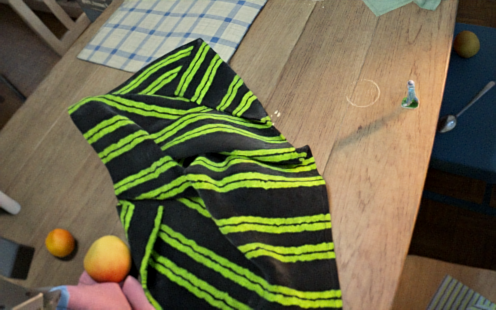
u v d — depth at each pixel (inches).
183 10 36.81
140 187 23.72
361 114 25.19
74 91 32.73
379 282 17.78
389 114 24.71
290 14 33.70
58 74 34.89
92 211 23.88
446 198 39.73
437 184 48.24
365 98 26.01
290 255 19.57
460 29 43.30
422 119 23.89
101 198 24.51
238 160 22.38
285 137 25.22
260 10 34.58
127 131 24.60
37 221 23.92
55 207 24.55
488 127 34.25
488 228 42.64
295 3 34.59
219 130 24.02
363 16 31.57
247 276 19.17
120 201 23.87
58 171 26.78
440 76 25.84
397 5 31.51
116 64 33.79
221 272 19.57
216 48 31.63
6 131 30.88
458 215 44.73
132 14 38.45
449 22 29.03
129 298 18.96
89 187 25.31
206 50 30.86
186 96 28.82
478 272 25.92
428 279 26.51
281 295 17.40
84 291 16.36
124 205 23.14
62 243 21.01
